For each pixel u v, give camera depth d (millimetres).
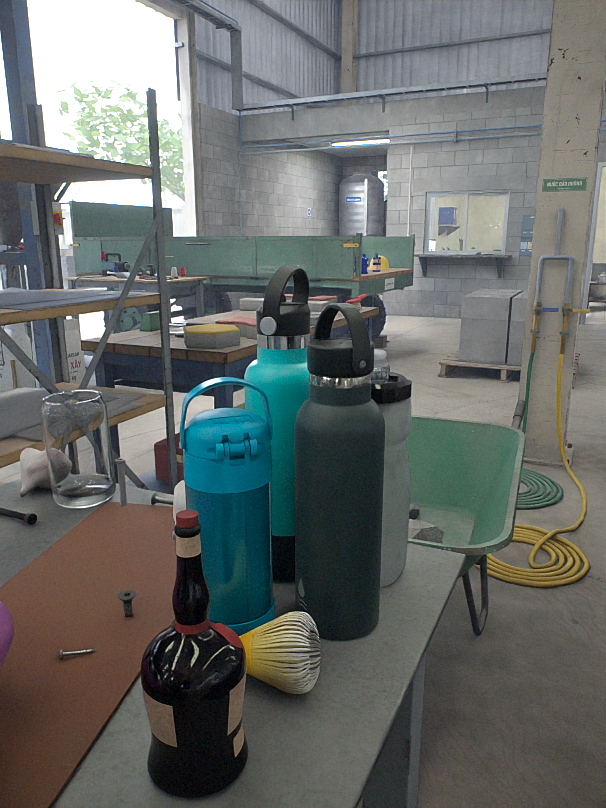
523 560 2344
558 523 2649
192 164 9365
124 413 1900
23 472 796
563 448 3237
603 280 10469
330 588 494
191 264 5955
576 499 2893
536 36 12360
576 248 3071
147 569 610
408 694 623
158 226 1945
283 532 577
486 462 1877
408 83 13596
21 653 487
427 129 9104
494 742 1496
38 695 442
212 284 6350
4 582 595
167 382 2071
